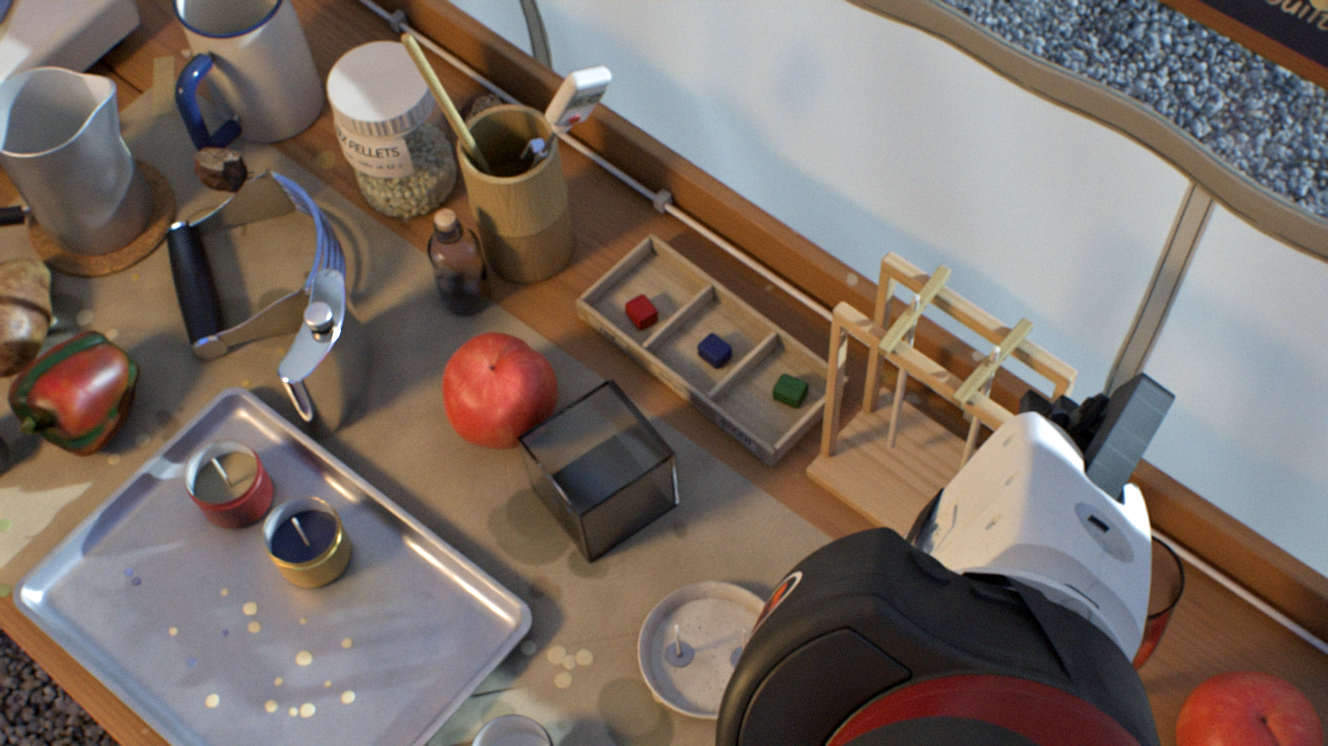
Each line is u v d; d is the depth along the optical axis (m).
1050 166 1.052
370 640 1.081
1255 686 0.956
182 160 1.285
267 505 1.124
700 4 1.196
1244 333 1.024
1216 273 1.006
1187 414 1.129
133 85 1.327
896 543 0.378
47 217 1.196
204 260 1.210
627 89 1.375
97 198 1.186
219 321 1.186
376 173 1.188
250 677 1.073
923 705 0.328
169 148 1.291
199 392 1.182
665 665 1.057
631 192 1.244
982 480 0.460
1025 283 1.165
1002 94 1.031
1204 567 1.056
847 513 1.105
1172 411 1.142
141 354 1.201
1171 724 1.022
